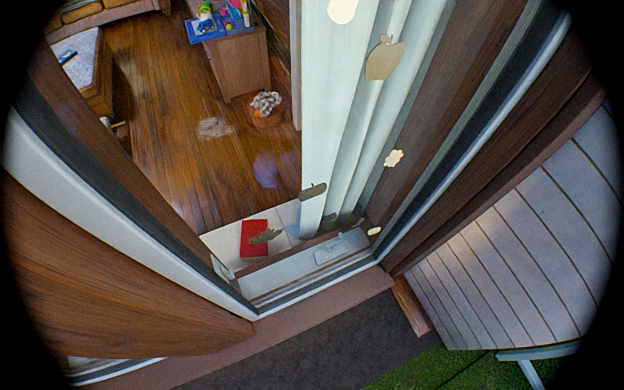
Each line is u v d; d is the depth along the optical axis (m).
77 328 0.223
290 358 1.400
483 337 1.096
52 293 0.157
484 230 0.920
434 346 1.459
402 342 1.454
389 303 1.564
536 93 0.338
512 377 1.335
